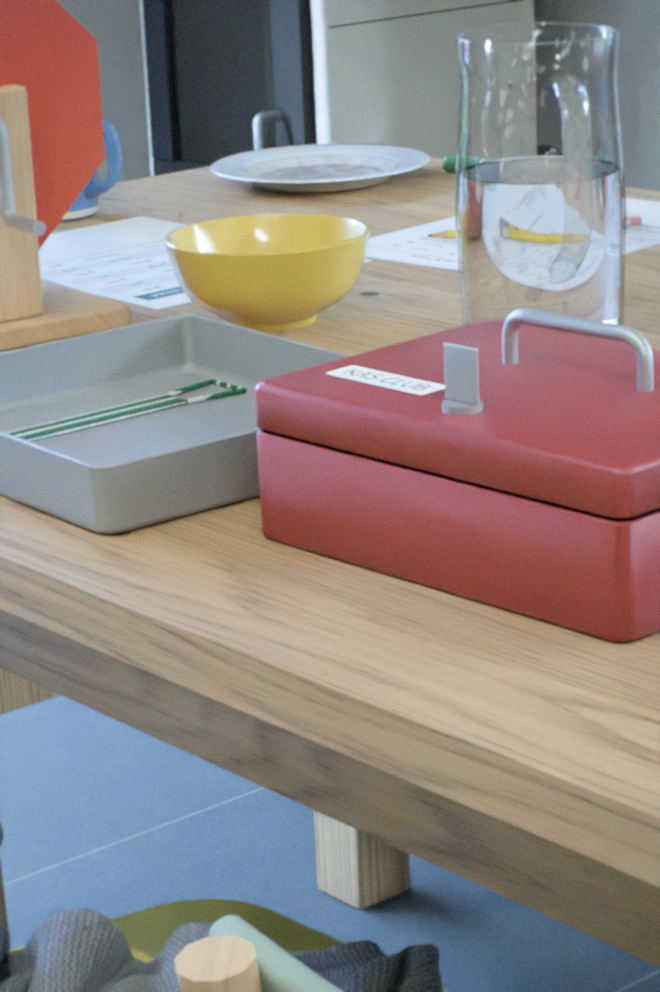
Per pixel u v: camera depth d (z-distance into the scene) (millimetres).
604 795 990
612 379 1265
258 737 1288
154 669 1219
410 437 1213
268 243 1838
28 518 1369
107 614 1241
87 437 1504
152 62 4359
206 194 2277
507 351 1302
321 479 1268
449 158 2313
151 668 1221
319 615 1201
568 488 1144
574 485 1141
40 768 2956
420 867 2659
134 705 1372
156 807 2835
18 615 1307
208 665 1183
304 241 1833
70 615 1268
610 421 1192
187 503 1353
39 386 1583
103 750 2999
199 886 2639
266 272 1710
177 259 1743
